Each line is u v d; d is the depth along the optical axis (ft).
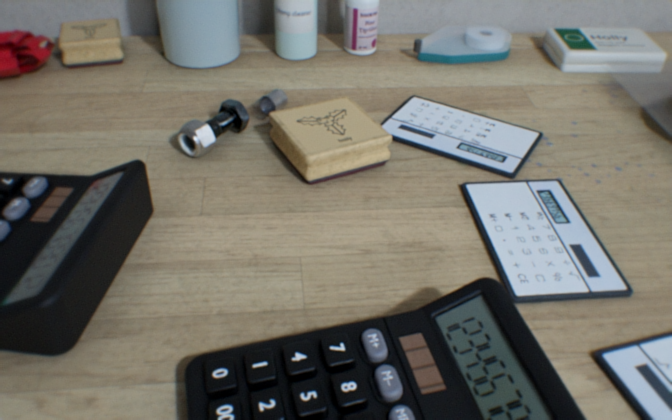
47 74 1.807
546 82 1.869
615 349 1.065
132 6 2.038
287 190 1.407
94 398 0.971
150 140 1.550
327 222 1.323
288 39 1.890
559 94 1.812
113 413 0.952
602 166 1.525
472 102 1.757
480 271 1.221
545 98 1.790
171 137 1.564
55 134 1.558
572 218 1.343
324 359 0.960
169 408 0.962
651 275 1.229
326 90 1.784
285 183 1.427
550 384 0.870
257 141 1.562
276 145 1.539
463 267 1.229
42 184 1.269
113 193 1.176
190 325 1.091
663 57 1.916
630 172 1.509
